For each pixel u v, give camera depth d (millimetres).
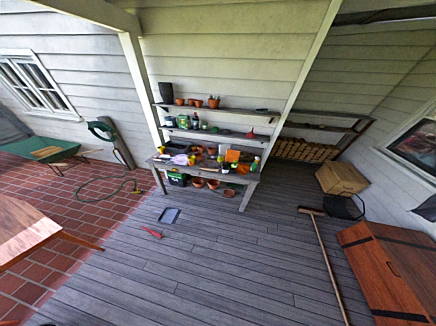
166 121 1551
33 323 1001
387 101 2074
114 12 916
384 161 1876
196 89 1370
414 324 873
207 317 1060
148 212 1829
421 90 1679
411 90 1789
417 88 1730
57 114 2151
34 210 1065
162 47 1189
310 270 1349
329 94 2262
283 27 938
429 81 1619
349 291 1226
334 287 1231
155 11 1042
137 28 1095
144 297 1140
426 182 1361
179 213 1834
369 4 1032
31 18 1276
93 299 1118
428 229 1293
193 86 1359
